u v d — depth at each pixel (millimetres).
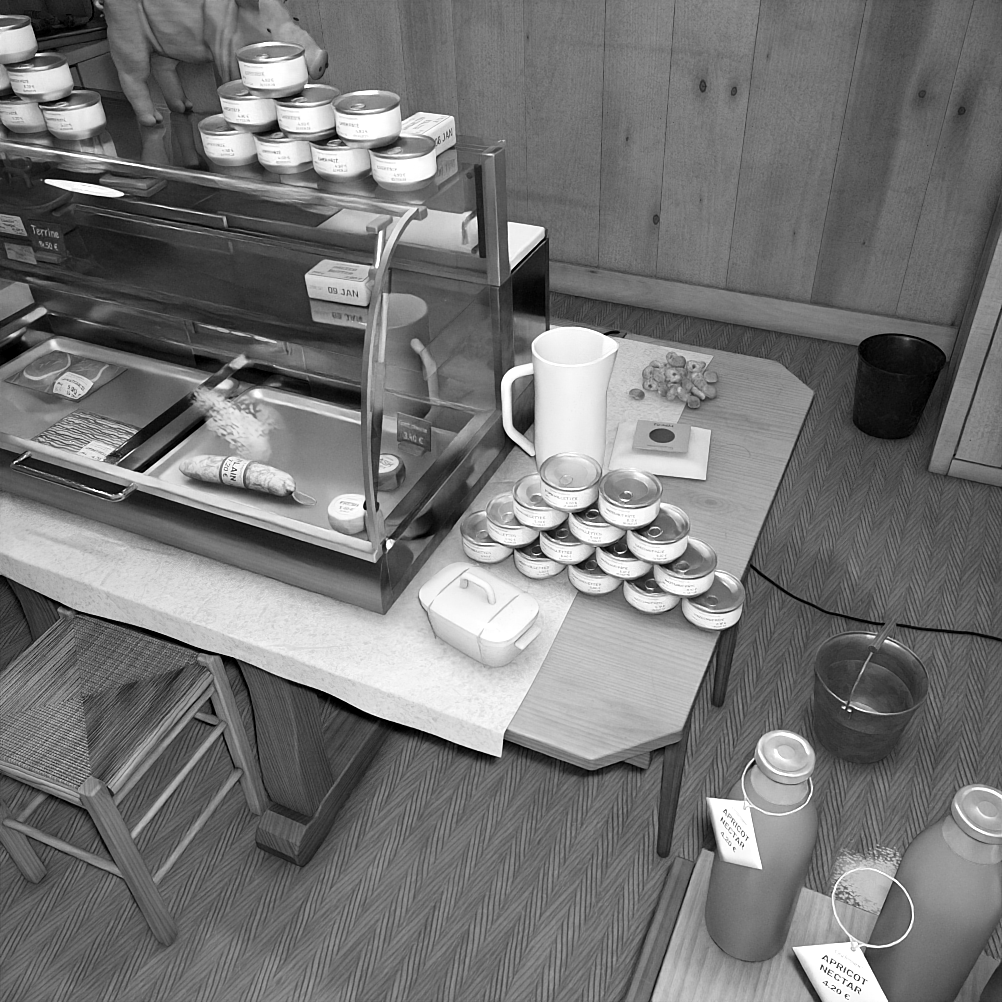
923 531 2577
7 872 1883
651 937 997
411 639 1353
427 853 1881
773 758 798
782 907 883
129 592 1448
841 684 2108
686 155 3231
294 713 1683
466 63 3374
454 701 1264
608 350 1419
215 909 1807
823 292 3306
